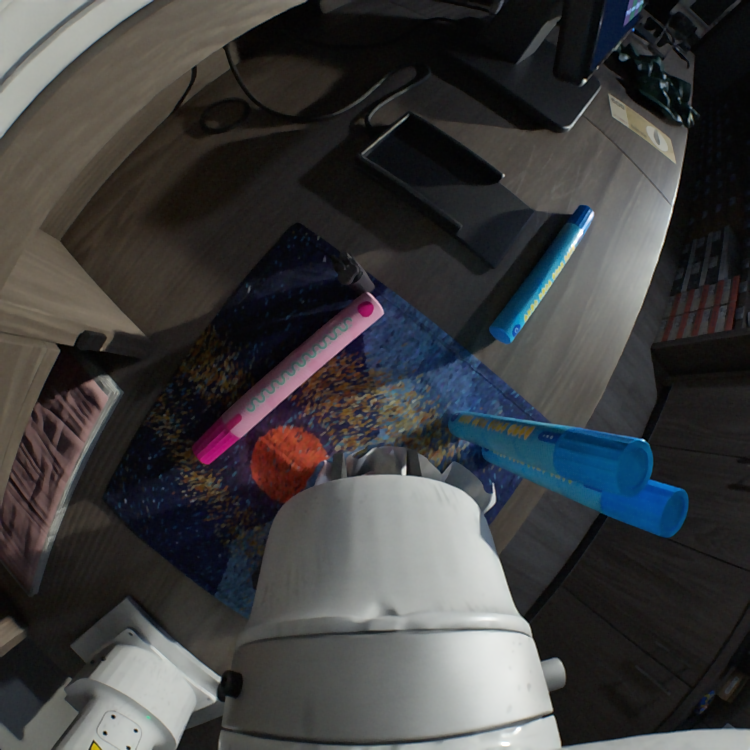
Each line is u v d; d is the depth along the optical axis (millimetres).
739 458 714
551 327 305
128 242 263
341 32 303
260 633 52
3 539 206
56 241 240
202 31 86
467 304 296
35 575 212
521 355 299
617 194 330
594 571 1029
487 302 298
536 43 277
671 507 98
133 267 263
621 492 94
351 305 262
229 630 254
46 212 88
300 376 254
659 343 1293
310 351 253
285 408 272
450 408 287
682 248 1429
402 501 90
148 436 257
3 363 106
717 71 1481
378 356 283
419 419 284
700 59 1535
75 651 213
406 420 283
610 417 1292
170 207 270
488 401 292
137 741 128
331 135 291
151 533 251
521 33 255
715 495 739
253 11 94
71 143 78
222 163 278
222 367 268
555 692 733
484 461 288
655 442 1163
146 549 250
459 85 314
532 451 150
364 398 279
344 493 94
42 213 86
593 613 885
